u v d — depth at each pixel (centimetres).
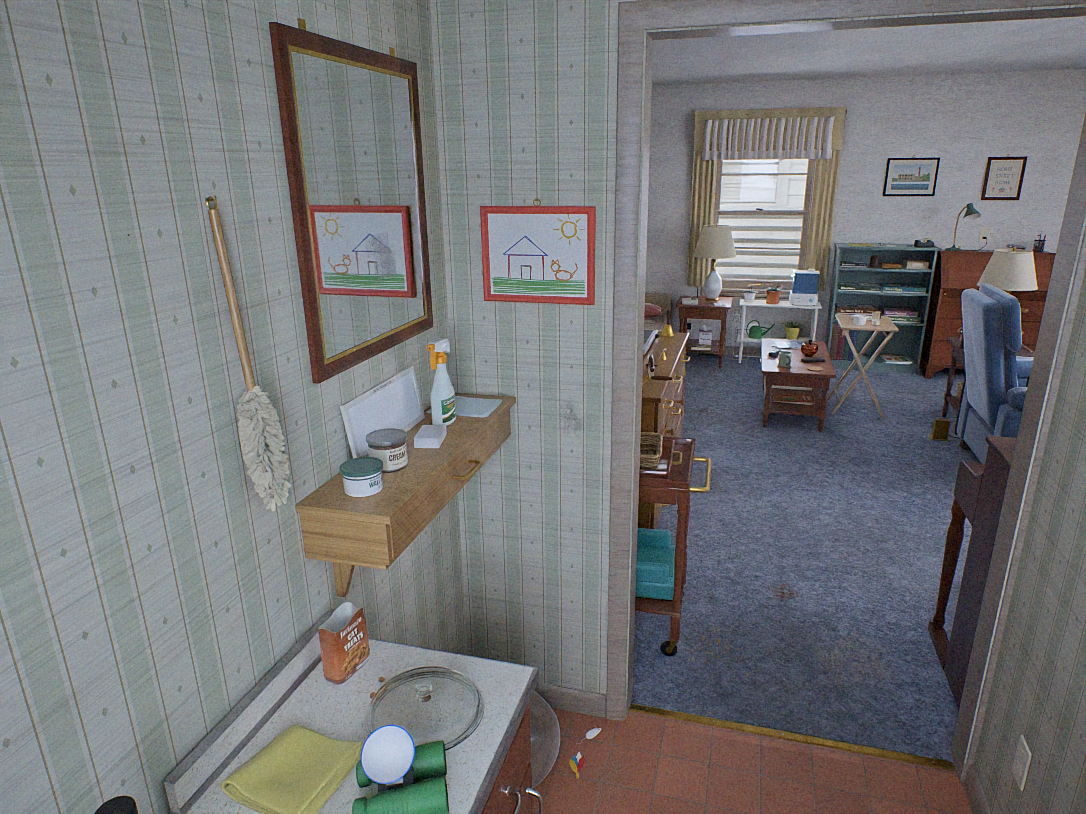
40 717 93.2
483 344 209.4
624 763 220.3
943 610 268.4
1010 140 578.2
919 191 605.7
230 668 128.6
